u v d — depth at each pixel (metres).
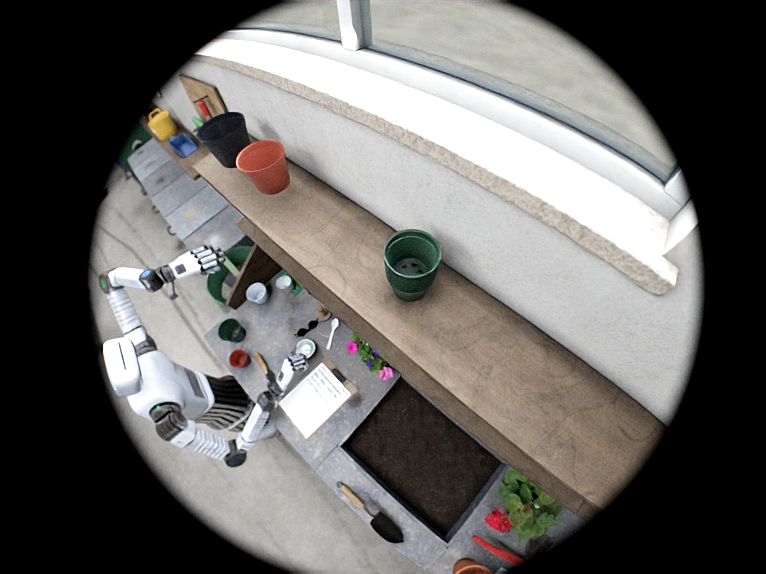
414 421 1.234
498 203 0.409
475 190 0.422
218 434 1.893
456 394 0.508
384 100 0.420
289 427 1.154
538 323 0.558
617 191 0.325
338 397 1.208
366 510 0.983
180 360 2.152
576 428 0.470
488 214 0.440
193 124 1.400
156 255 2.663
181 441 0.868
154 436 1.854
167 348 2.199
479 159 0.349
